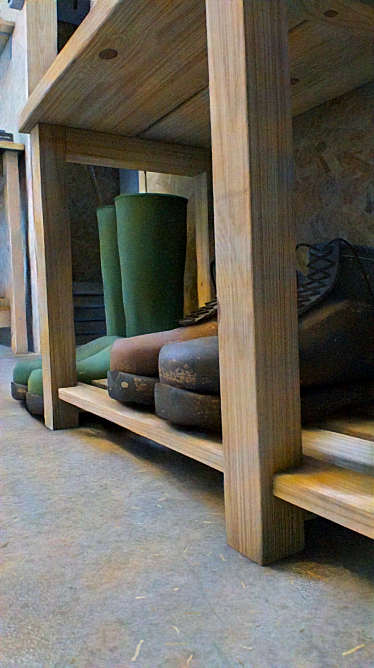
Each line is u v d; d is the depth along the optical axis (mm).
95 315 2276
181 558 339
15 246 2002
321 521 387
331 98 655
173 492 459
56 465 553
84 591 302
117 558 342
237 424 336
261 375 320
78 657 241
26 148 1994
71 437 672
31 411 779
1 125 2356
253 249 316
